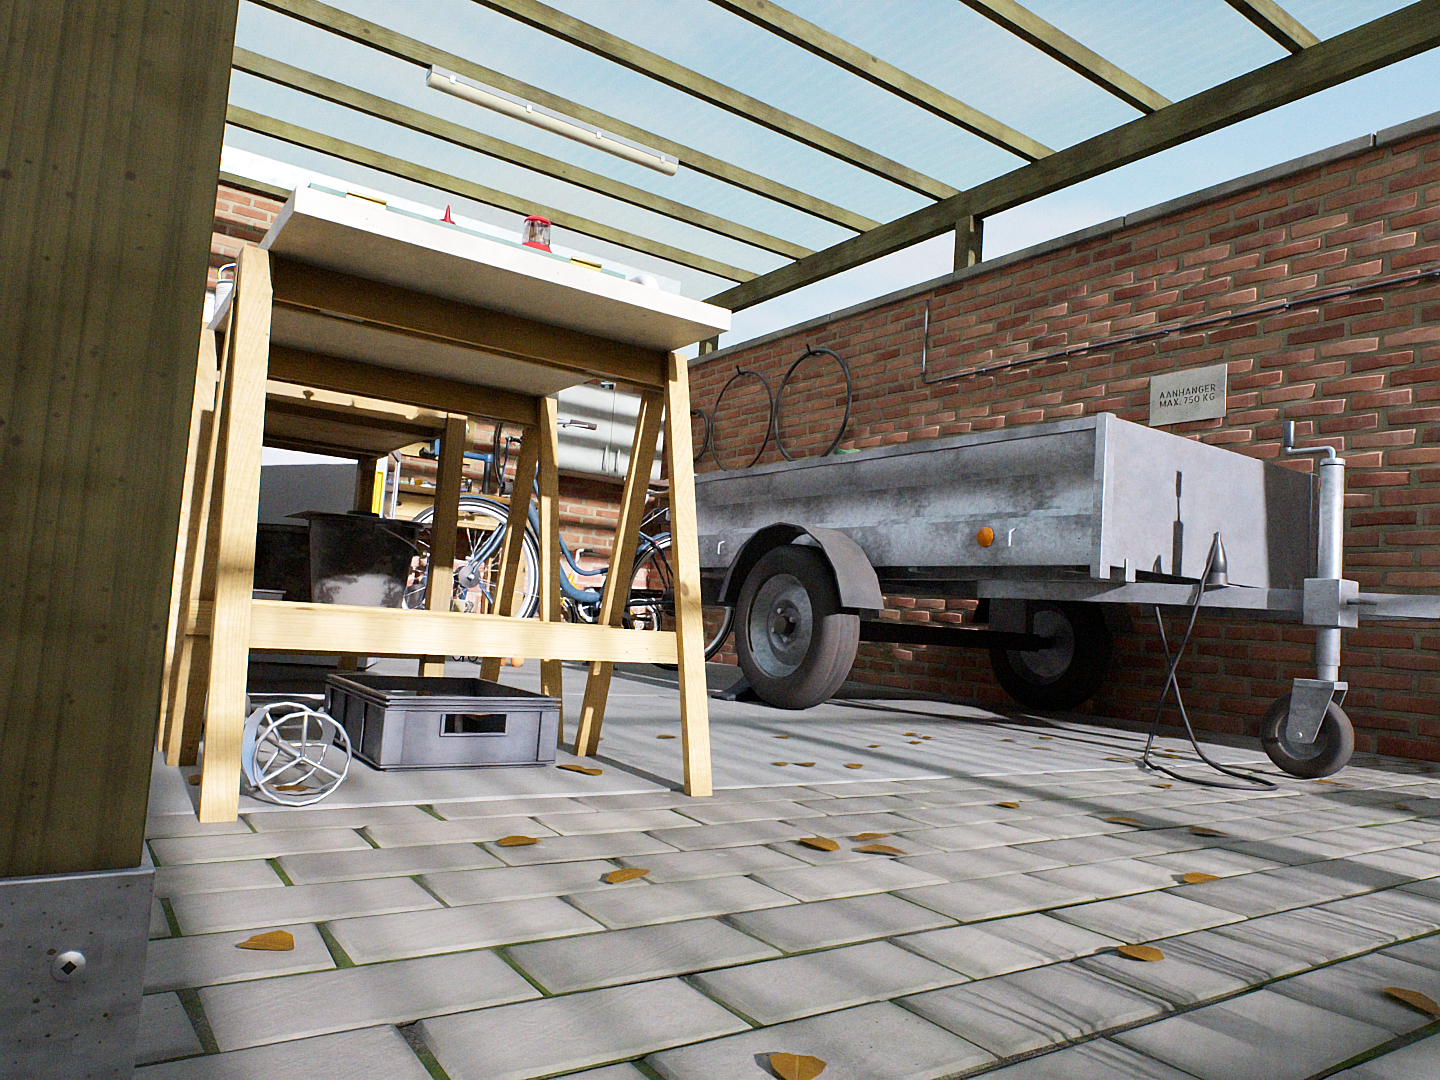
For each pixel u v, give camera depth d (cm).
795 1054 63.0
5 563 43.6
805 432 561.6
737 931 87.6
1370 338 320.7
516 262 135.9
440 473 244.7
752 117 430.8
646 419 176.1
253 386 128.3
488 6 364.1
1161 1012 76.0
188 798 124.5
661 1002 70.5
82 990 44.4
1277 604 235.4
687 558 161.5
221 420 139.3
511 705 163.5
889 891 105.6
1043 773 207.1
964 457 283.7
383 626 132.0
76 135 45.5
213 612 120.2
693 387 668.4
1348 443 323.2
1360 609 228.5
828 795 161.1
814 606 302.7
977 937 90.9
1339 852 143.6
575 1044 62.5
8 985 42.8
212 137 48.7
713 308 154.7
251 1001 65.7
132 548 46.4
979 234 482.5
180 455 47.6
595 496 668.5
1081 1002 75.9
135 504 46.5
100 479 45.7
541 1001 69.0
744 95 427.1
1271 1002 78.9
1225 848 141.4
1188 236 378.0
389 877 97.6
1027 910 101.5
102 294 45.9
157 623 46.9
